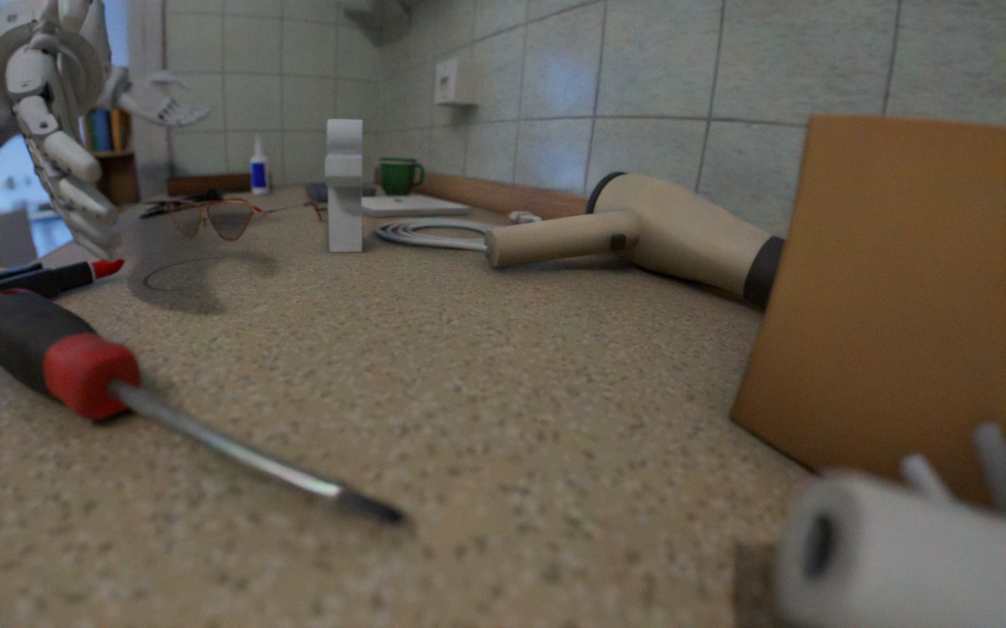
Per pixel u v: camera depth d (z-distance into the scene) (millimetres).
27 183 1594
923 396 66
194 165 858
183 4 694
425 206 537
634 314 220
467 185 676
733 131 295
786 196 266
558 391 140
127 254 291
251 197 704
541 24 469
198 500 83
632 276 302
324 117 975
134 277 235
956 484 56
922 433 65
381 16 930
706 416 126
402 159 710
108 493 78
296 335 171
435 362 156
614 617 63
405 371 148
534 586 70
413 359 158
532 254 279
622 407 132
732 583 67
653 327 203
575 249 286
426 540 80
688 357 171
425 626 62
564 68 454
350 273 262
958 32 127
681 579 69
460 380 145
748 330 207
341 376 142
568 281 275
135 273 243
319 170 1026
